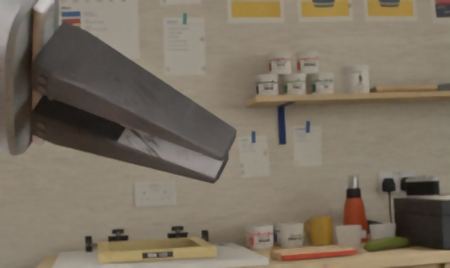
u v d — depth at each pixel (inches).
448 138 125.86
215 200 120.23
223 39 121.50
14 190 116.15
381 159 124.13
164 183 118.92
